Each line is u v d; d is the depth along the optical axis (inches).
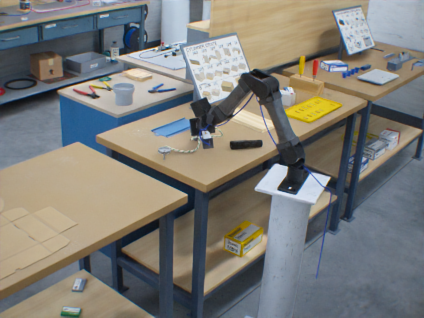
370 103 127.86
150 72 128.93
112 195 78.43
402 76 141.21
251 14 125.46
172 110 109.59
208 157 91.23
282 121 78.82
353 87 129.59
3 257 63.20
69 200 76.44
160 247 83.52
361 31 153.23
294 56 146.16
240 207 124.74
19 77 210.97
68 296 93.73
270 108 78.97
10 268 61.43
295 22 141.29
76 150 91.06
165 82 122.71
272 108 78.80
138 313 91.19
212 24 115.93
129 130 99.63
